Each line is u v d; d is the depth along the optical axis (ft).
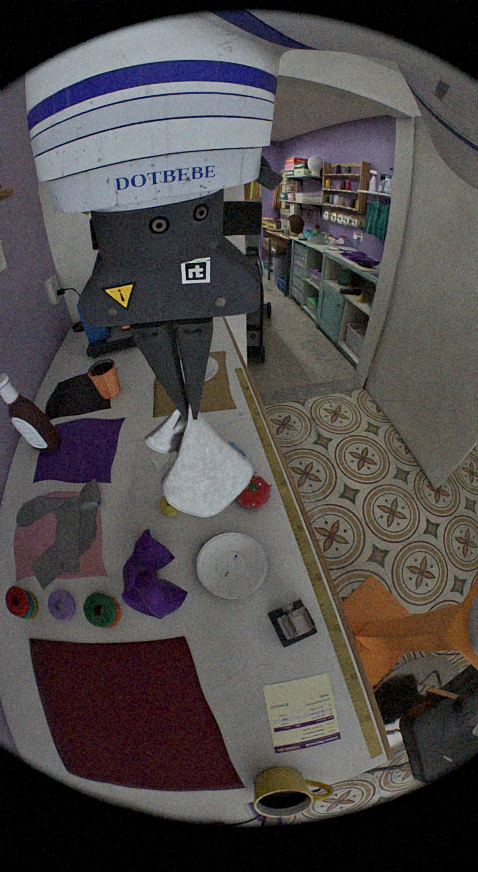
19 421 1.615
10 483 1.696
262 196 11.286
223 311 0.475
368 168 5.149
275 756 0.563
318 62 1.234
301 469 5.184
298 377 7.106
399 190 3.332
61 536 1.436
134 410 2.260
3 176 1.213
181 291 0.422
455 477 4.795
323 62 1.222
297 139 7.626
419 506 4.447
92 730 0.558
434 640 1.437
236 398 2.336
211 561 1.389
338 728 0.662
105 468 1.847
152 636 1.088
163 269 0.377
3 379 1.397
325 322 8.191
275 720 0.747
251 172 0.244
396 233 3.966
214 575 1.333
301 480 5.017
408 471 5.014
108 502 1.659
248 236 6.902
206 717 0.755
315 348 8.090
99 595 1.150
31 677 0.710
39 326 2.689
